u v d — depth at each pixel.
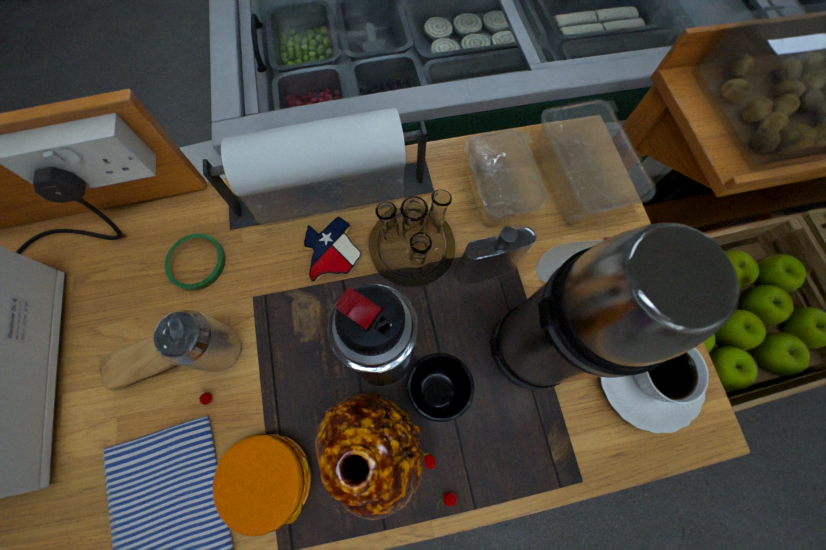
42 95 1.863
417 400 0.522
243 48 0.810
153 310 0.577
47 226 0.624
